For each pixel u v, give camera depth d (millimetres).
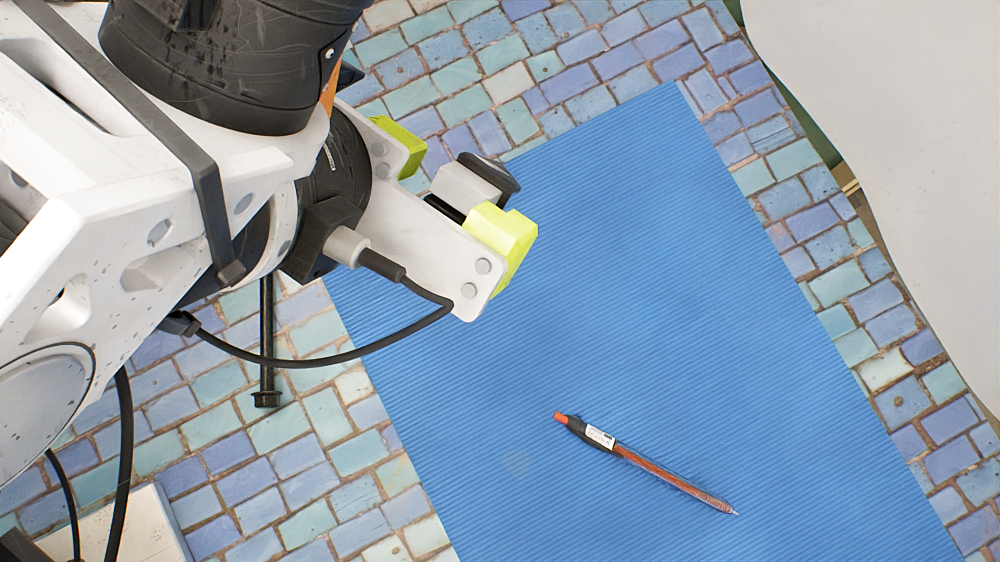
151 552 562
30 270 137
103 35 196
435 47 652
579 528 576
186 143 159
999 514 582
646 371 597
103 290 157
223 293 613
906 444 591
